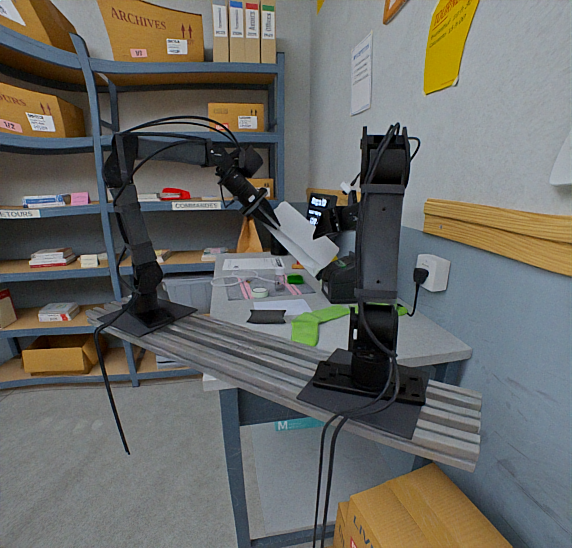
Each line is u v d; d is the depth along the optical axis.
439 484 0.663
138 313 0.813
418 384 0.537
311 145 2.050
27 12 1.390
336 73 1.515
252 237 1.952
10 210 1.551
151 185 2.003
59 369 1.867
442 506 0.614
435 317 0.903
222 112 1.659
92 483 1.309
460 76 0.713
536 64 0.562
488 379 0.703
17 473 1.395
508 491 0.657
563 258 0.503
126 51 1.446
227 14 1.626
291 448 1.254
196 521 1.165
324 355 0.665
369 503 0.630
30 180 1.843
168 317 0.805
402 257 1.058
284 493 1.053
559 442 0.551
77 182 1.905
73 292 2.117
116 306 0.915
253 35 1.548
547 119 0.535
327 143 1.738
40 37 1.406
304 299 1.079
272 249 1.694
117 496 1.254
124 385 2.030
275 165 2.105
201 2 1.724
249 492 1.311
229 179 0.860
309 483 1.093
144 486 1.307
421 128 0.899
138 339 0.773
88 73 1.432
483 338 0.720
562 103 0.521
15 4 1.385
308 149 2.112
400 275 1.077
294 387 0.556
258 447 1.259
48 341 2.122
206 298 1.955
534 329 0.575
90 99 1.465
